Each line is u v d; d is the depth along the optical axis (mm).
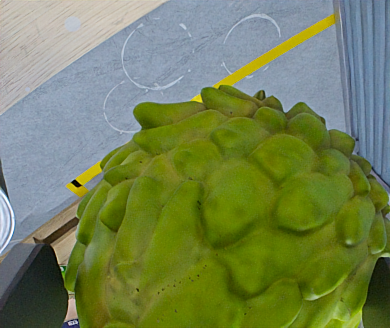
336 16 1545
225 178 80
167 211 75
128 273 73
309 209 80
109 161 94
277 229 81
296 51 1612
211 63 1441
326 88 1894
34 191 1432
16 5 295
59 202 1542
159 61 1319
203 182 80
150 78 1352
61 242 1522
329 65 1780
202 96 96
